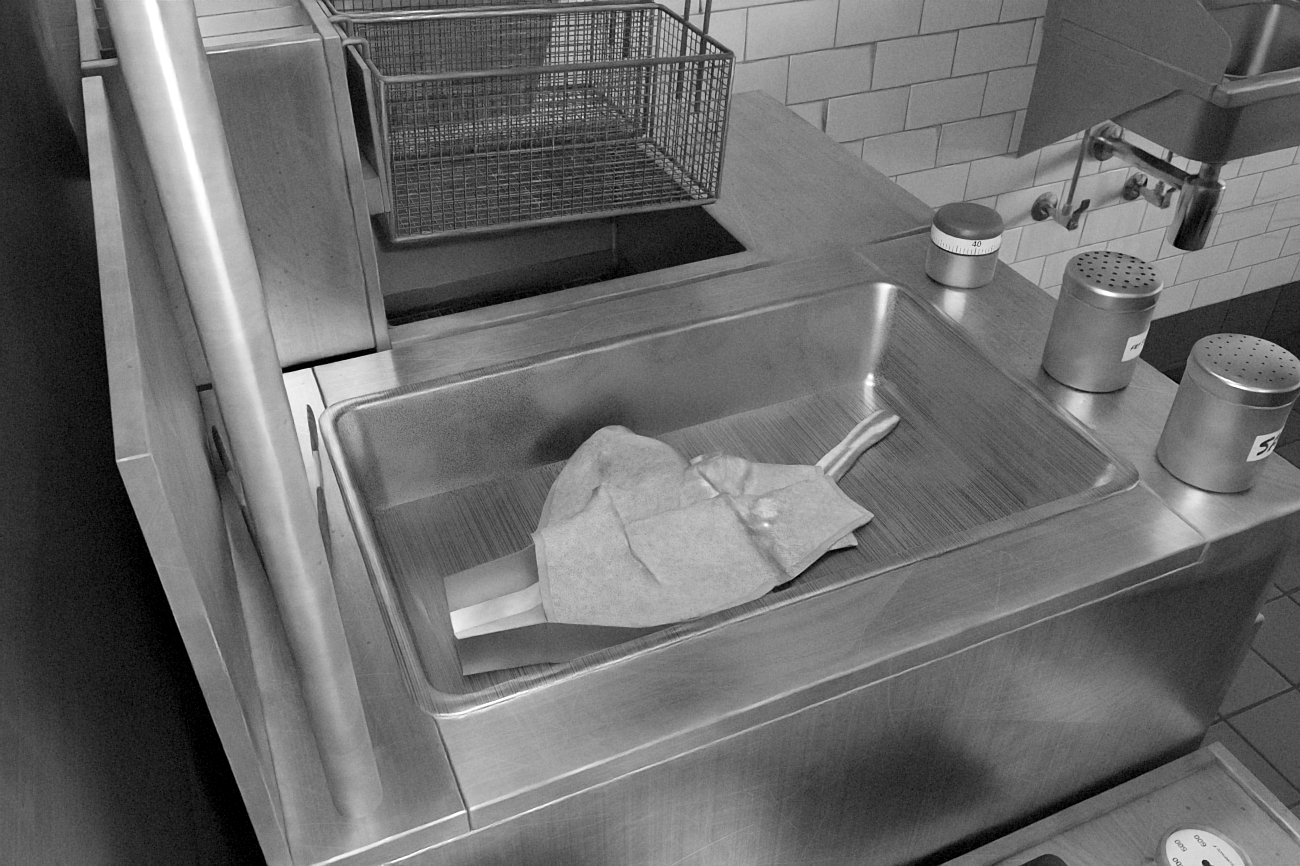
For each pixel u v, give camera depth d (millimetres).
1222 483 760
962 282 983
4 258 554
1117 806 882
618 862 655
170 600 431
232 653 517
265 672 637
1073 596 697
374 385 866
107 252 509
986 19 1755
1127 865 845
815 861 762
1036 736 793
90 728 469
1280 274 2490
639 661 645
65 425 602
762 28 1602
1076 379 859
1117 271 828
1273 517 750
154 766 598
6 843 322
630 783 612
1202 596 773
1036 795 853
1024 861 847
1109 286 814
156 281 694
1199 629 802
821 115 1731
